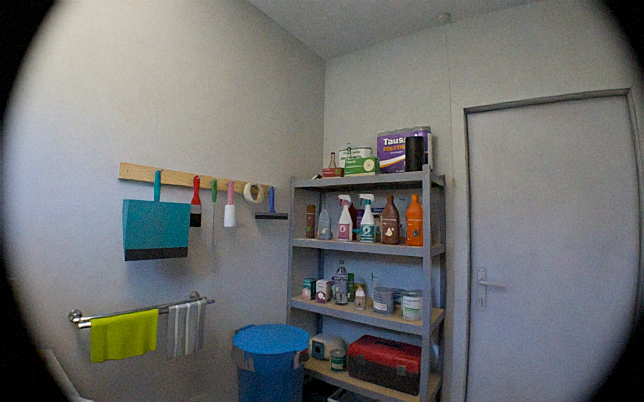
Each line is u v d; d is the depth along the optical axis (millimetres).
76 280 873
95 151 946
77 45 880
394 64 1895
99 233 948
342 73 2119
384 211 1513
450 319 1555
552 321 1333
